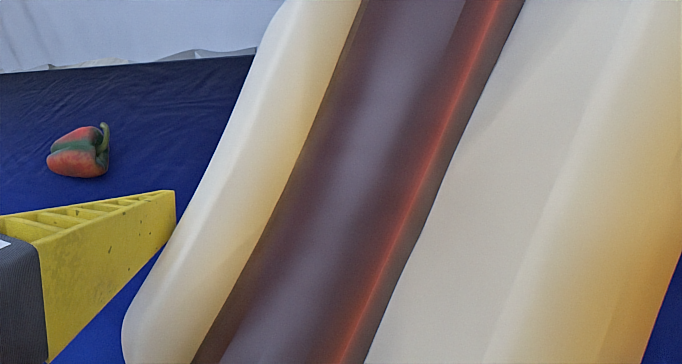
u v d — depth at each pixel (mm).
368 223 57
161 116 436
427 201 55
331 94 70
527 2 55
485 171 51
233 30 444
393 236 55
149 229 82
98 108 547
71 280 57
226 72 434
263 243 68
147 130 429
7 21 860
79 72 720
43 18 737
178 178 339
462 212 51
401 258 55
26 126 649
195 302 70
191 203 85
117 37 617
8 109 783
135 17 532
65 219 68
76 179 430
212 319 70
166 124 418
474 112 55
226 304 68
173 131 400
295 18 76
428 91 57
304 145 73
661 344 134
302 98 74
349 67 68
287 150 75
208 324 70
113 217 68
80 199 395
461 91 55
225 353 60
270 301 60
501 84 53
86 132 381
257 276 65
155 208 85
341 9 74
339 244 58
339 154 64
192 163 344
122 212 71
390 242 55
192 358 69
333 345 52
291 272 60
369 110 62
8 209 461
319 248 59
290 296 58
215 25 458
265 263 65
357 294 54
